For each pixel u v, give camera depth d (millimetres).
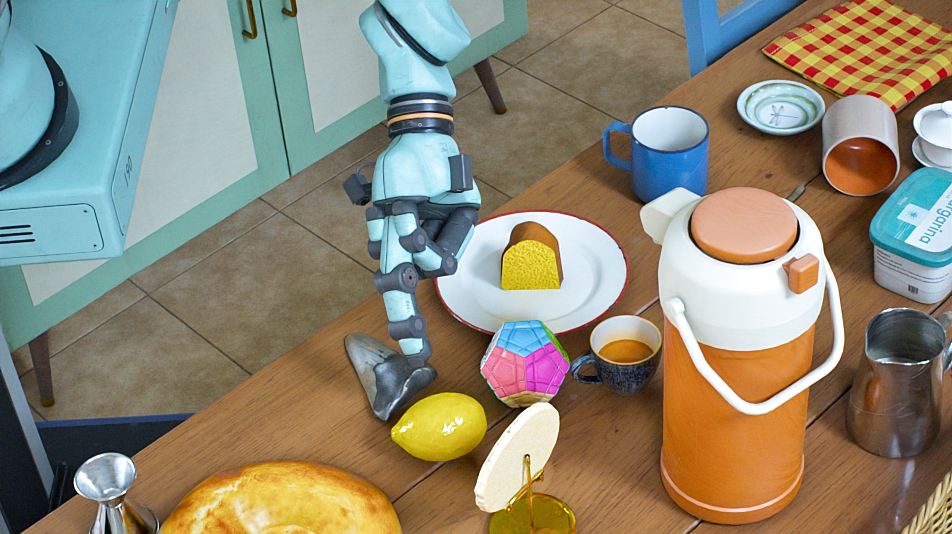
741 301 1216
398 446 1487
